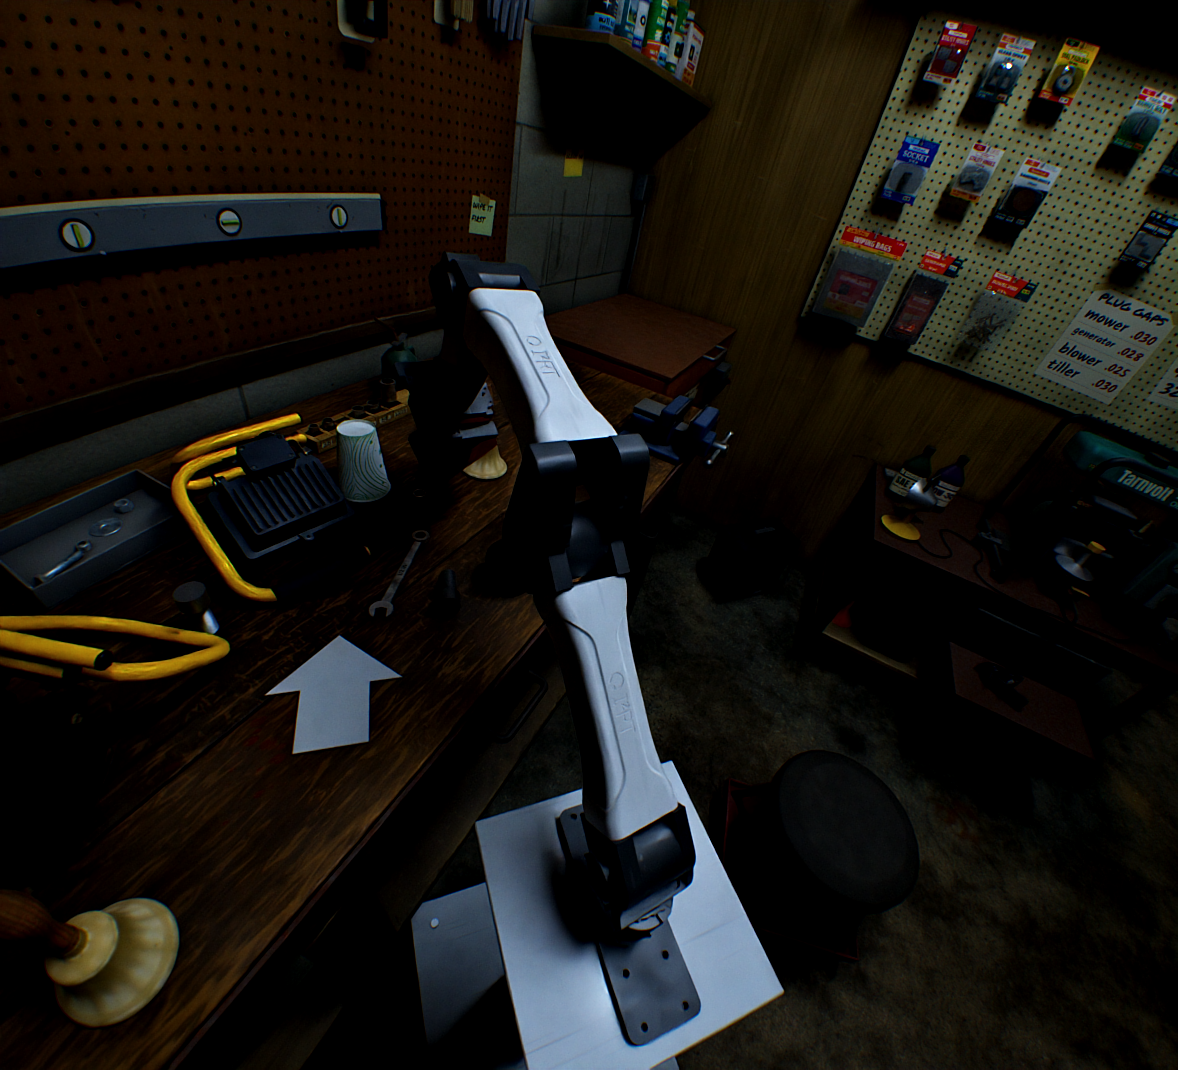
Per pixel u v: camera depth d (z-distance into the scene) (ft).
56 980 0.816
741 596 6.695
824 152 4.864
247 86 1.989
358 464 2.274
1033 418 5.173
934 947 3.752
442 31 2.667
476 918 3.420
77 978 0.827
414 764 1.487
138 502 2.092
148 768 1.315
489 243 3.903
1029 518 4.805
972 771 5.175
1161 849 4.705
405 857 3.186
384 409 3.005
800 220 5.291
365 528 2.264
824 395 6.140
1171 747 5.917
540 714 4.207
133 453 2.314
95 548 1.850
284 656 1.683
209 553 1.736
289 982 1.405
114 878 1.099
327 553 2.099
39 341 1.760
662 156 5.582
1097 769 5.452
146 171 1.824
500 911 1.385
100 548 1.856
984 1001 3.468
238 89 1.965
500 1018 3.000
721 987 1.325
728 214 5.592
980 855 4.432
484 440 2.092
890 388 5.737
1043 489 5.465
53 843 1.021
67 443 2.036
